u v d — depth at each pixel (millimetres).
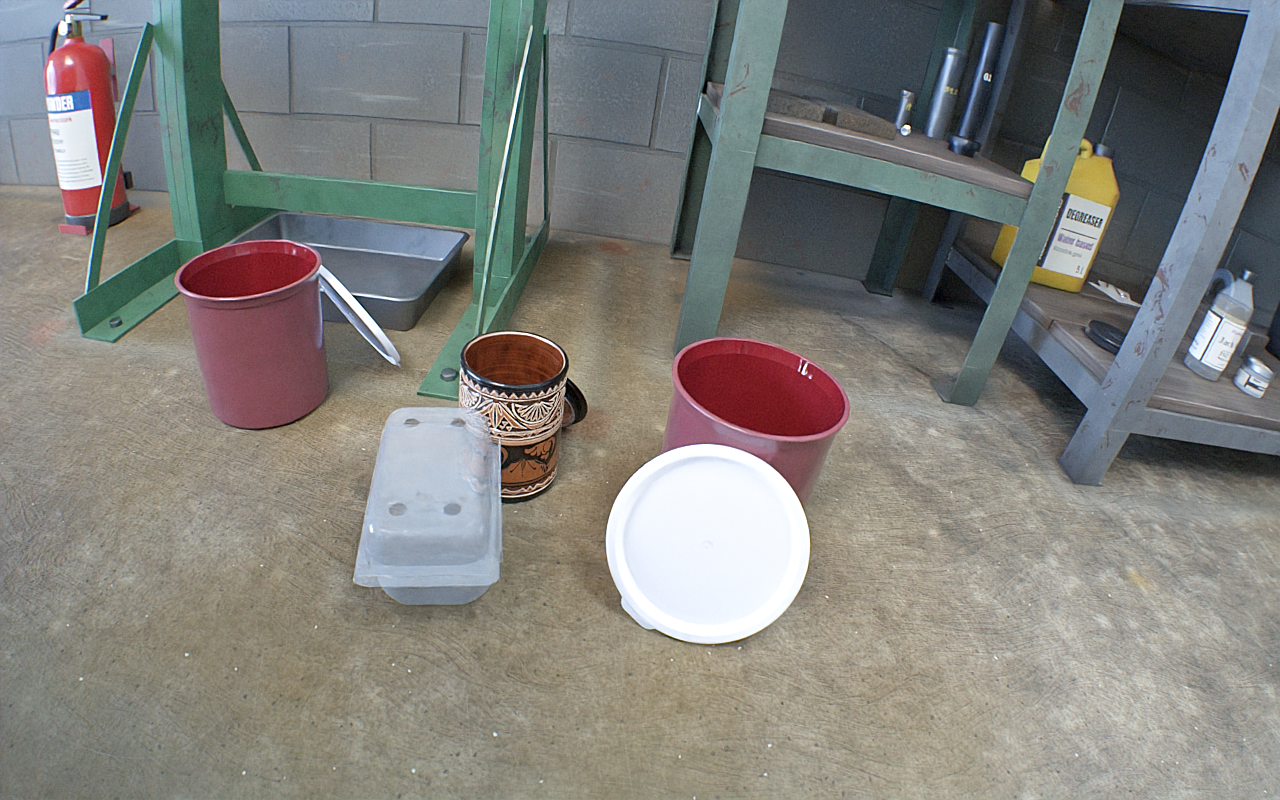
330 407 679
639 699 441
